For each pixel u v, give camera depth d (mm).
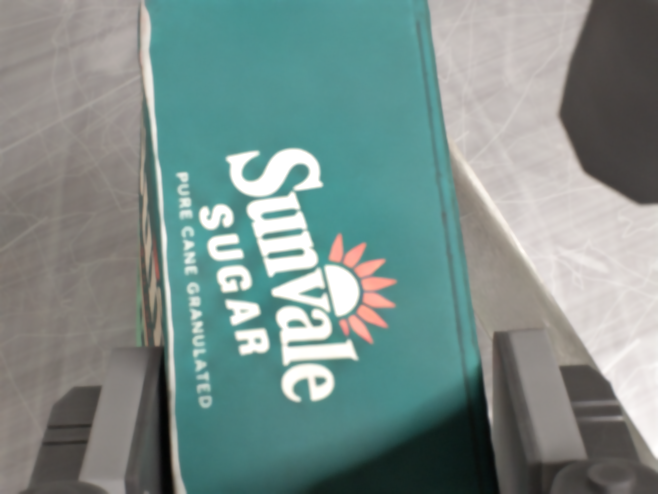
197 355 202
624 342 392
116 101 397
